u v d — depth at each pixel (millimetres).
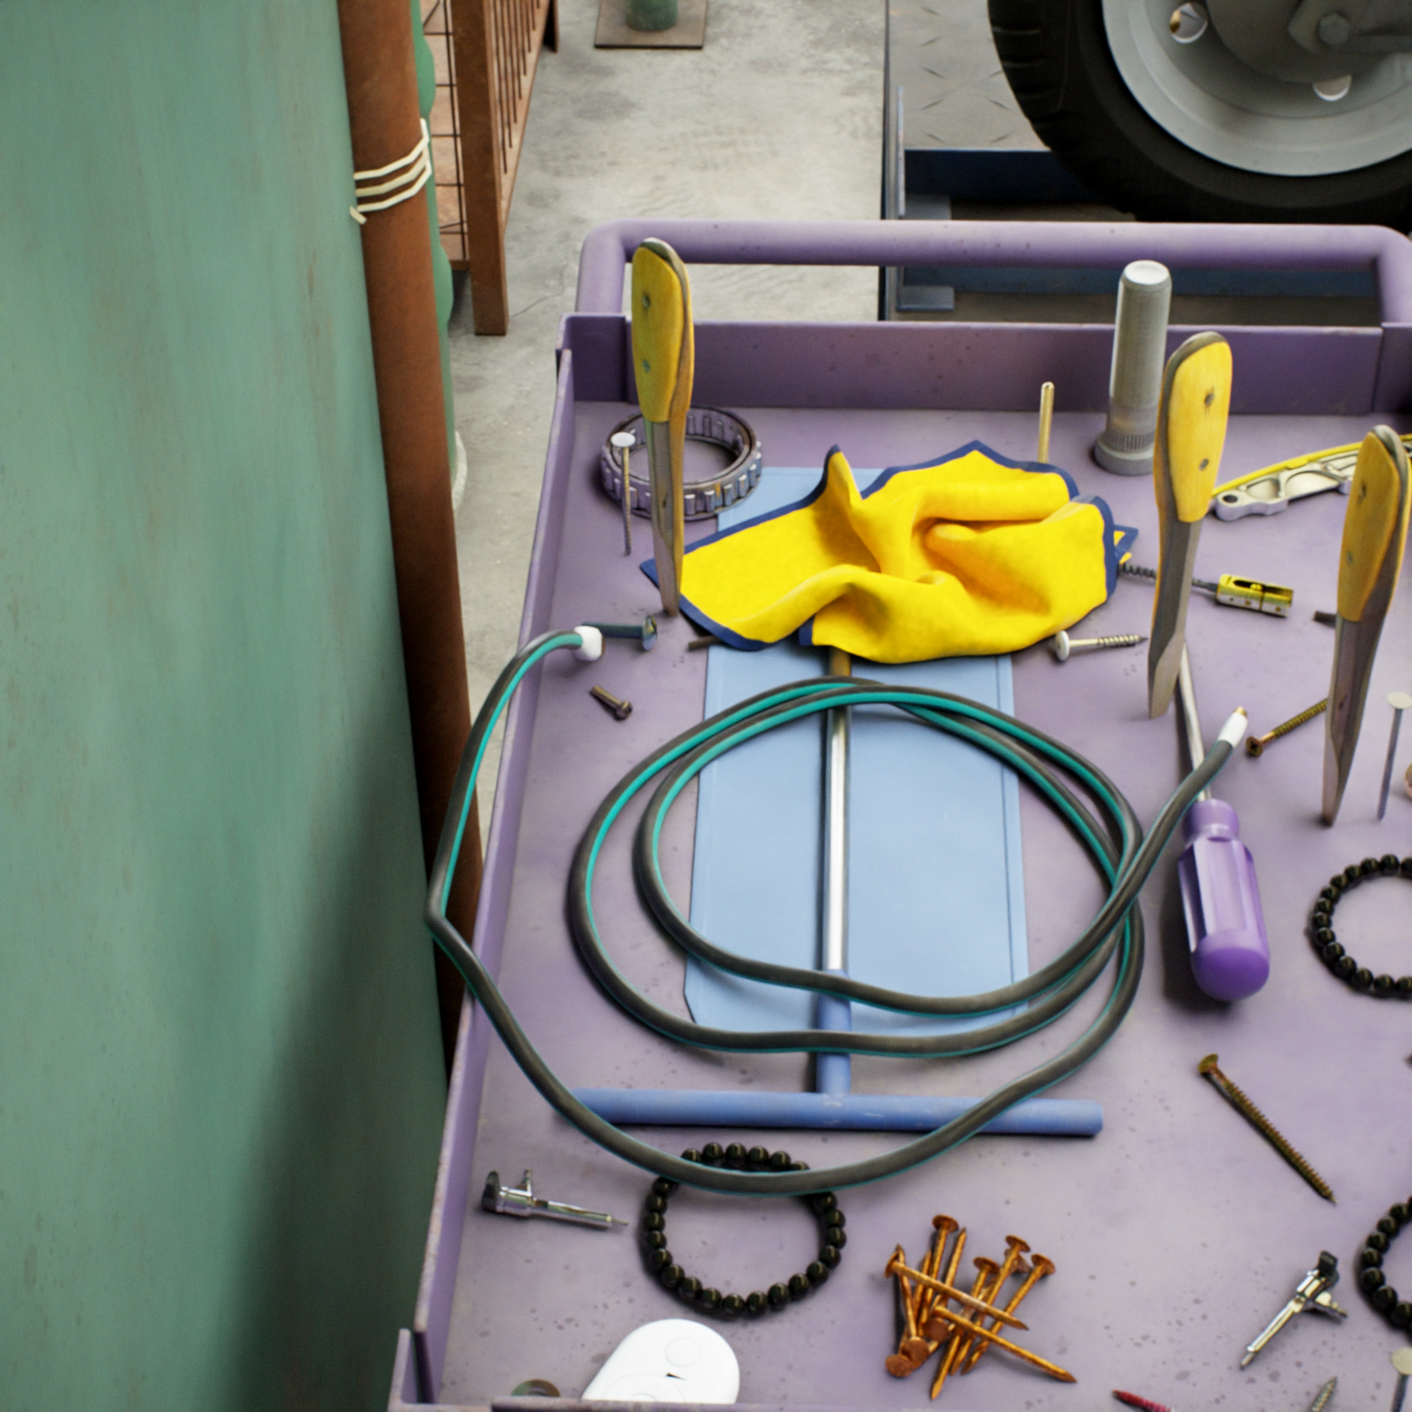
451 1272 933
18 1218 765
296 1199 1168
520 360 2707
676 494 1168
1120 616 1207
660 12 3187
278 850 1116
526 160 2996
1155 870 1089
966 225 1349
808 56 3162
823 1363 917
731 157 2994
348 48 1222
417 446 1359
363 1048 1329
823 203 2920
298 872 1158
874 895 1079
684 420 1146
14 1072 759
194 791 967
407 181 1272
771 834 1105
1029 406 1322
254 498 1057
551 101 3093
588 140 3026
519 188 2952
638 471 1293
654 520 1177
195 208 951
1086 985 1035
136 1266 898
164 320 911
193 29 944
